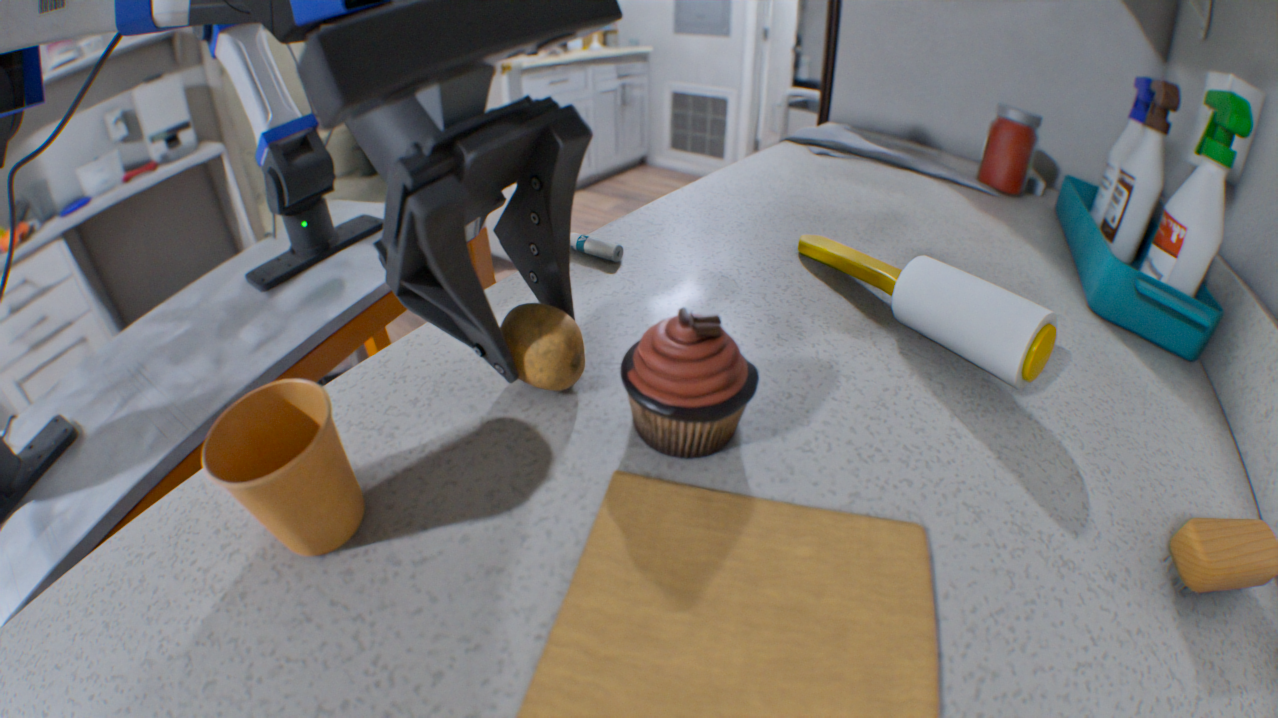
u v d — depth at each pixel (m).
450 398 0.275
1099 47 0.496
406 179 0.174
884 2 0.706
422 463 0.237
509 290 0.367
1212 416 0.228
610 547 0.197
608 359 0.300
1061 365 0.285
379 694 0.147
